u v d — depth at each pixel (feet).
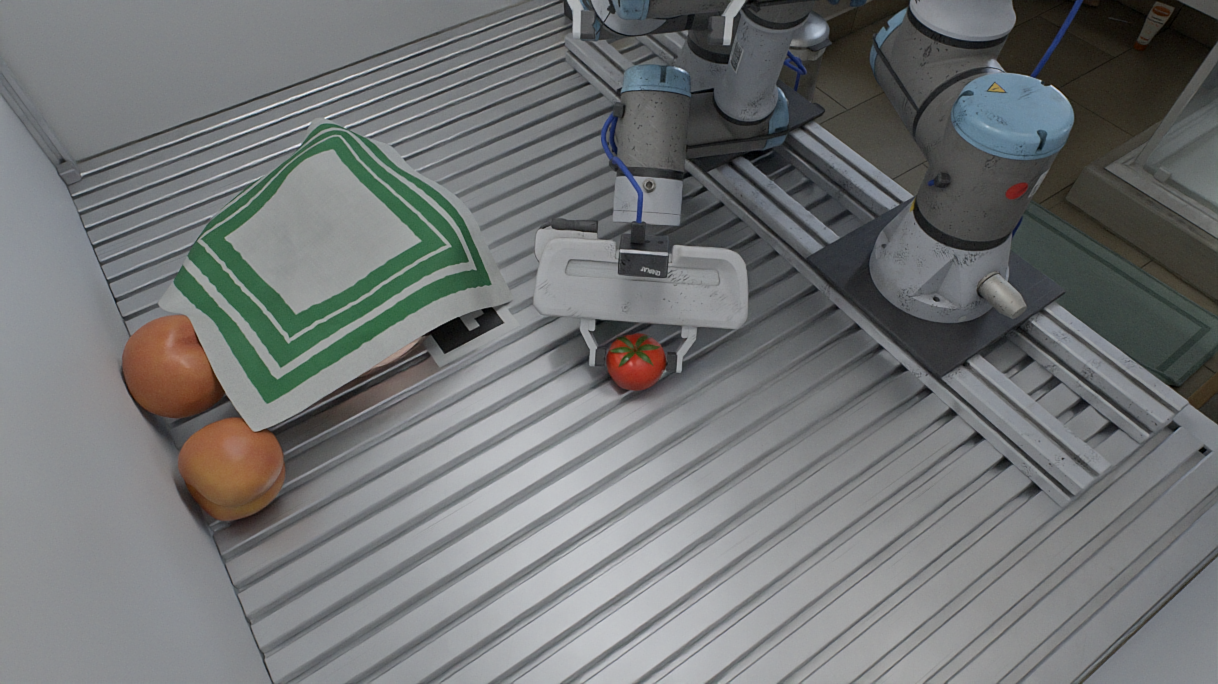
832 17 8.501
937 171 2.252
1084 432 2.449
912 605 2.135
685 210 3.035
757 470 2.378
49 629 1.054
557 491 2.338
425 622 2.114
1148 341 6.290
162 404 2.205
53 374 1.659
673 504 2.312
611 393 2.541
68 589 1.173
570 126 3.360
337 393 2.546
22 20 2.793
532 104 3.434
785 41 2.243
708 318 2.400
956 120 2.128
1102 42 8.728
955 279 2.407
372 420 2.486
